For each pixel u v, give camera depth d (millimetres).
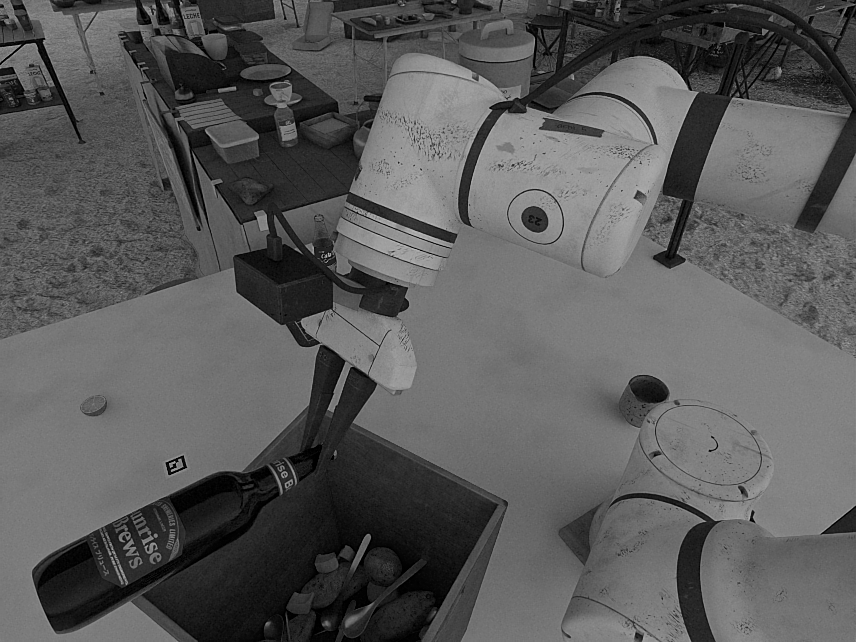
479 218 428
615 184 368
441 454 1076
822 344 1287
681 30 3601
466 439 1102
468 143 406
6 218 3540
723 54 5228
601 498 999
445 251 466
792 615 483
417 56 424
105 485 1040
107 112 4903
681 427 744
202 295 1470
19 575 917
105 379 1245
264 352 1301
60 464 1077
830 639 461
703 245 3171
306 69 5743
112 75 5673
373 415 1152
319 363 519
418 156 425
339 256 1596
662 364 1248
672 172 463
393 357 458
